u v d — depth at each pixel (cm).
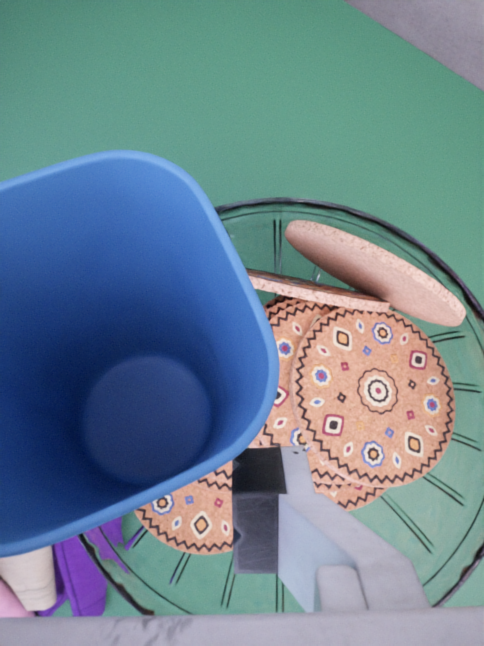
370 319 28.8
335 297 23.5
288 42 45.4
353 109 44.8
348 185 44.7
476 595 43.1
